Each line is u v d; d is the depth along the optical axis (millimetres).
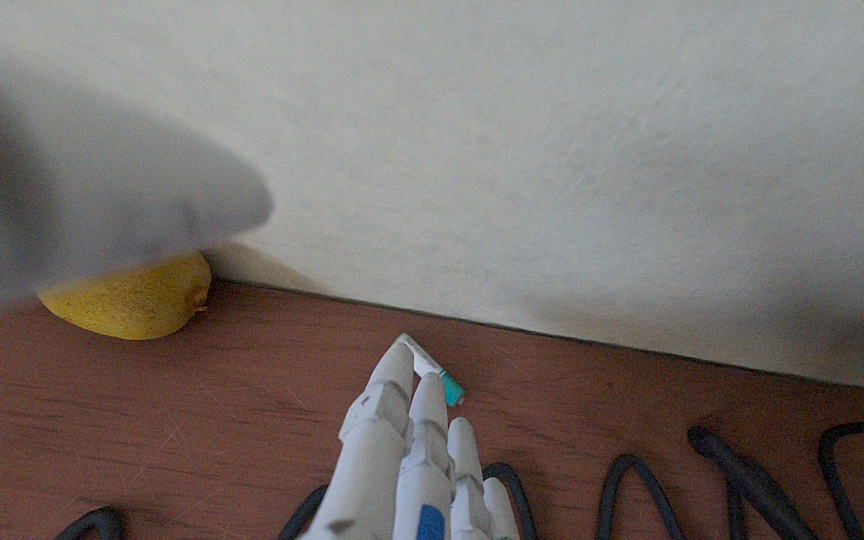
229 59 88
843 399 215
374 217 131
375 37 81
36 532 106
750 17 73
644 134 96
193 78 92
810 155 97
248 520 119
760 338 185
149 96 98
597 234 129
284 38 83
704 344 195
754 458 176
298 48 84
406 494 76
